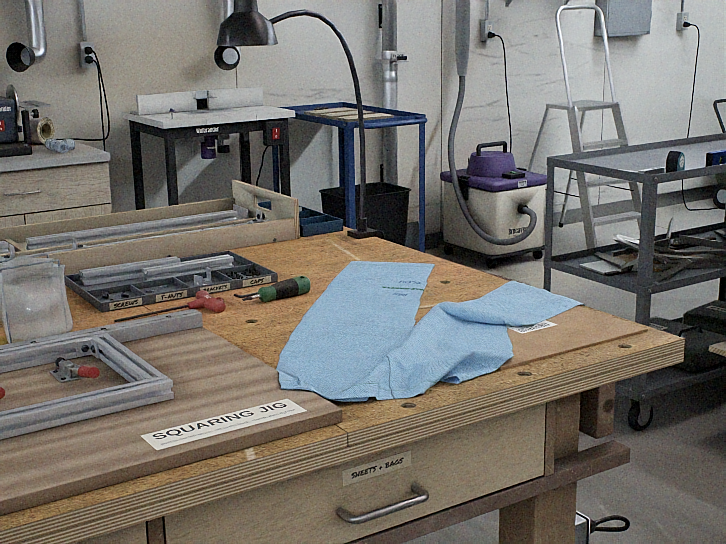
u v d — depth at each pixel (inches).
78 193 165.01
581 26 243.37
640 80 257.67
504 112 236.19
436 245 233.37
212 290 74.78
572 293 198.06
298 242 89.35
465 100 229.43
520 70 236.15
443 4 220.87
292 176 209.65
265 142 181.44
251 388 55.20
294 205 89.74
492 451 59.86
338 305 71.33
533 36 236.12
